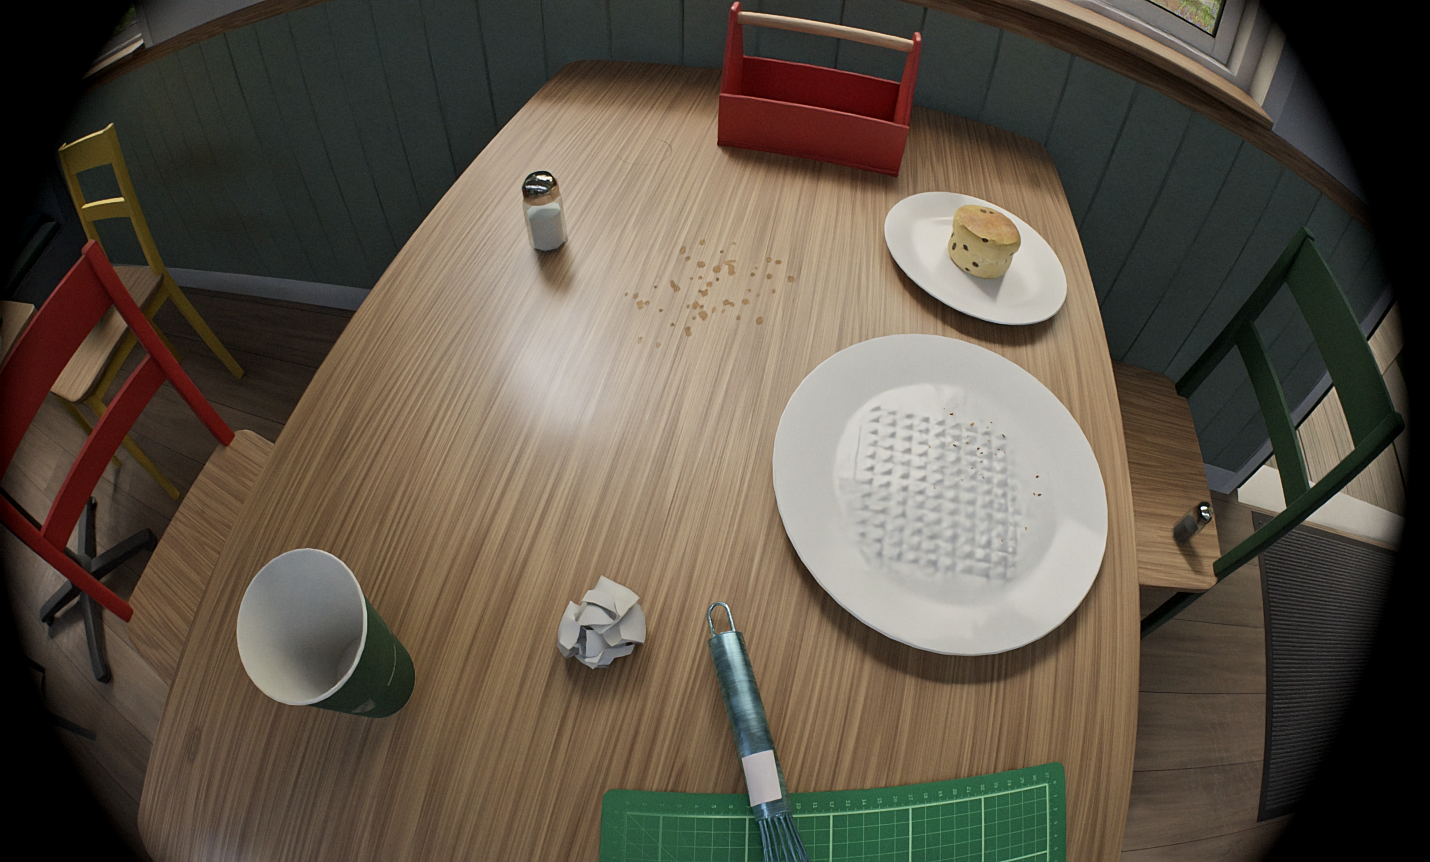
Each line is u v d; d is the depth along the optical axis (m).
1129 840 0.863
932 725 0.369
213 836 0.286
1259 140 0.619
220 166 1.208
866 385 0.504
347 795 0.327
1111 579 0.421
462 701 0.373
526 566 0.428
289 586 0.322
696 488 0.464
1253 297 0.704
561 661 0.392
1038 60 0.708
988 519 0.443
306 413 0.494
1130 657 0.384
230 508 0.759
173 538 0.723
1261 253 0.777
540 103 0.779
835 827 0.331
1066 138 0.794
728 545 0.440
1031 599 0.403
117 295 0.555
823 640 0.403
